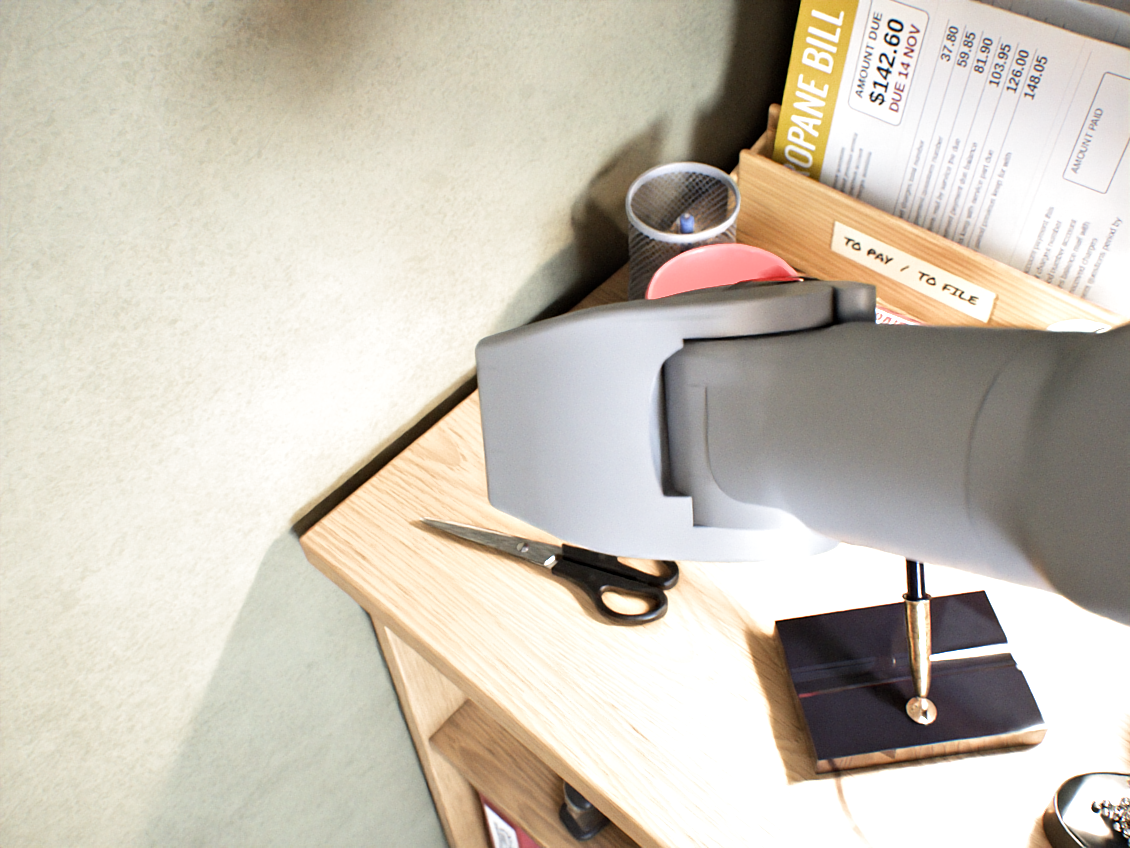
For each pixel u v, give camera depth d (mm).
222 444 750
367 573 797
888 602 754
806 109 887
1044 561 270
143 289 645
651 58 892
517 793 1043
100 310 631
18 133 552
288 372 762
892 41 813
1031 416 276
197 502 760
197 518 767
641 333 371
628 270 963
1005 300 825
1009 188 810
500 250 868
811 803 678
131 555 740
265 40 625
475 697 752
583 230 938
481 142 792
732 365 354
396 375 848
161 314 662
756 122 1063
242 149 648
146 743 847
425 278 818
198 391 712
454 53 733
